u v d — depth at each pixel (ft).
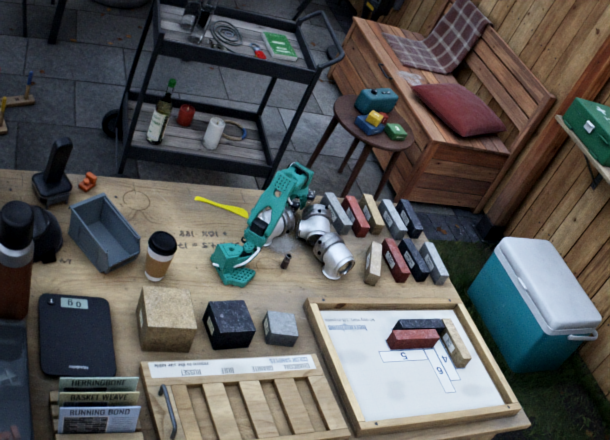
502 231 12.992
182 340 4.367
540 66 12.553
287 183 5.112
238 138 9.948
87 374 3.852
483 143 12.338
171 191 5.517
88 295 4.337
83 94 10.076
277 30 9.531
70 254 4.482
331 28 9.306
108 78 10.711
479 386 5.668
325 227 5.876
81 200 4.891
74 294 4.272
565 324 10.097
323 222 5.887
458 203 13.036
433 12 15.151
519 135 12.521
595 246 11.423
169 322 4.256
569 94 11.465
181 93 11.507
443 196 12.703
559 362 11.035
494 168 12.781
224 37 8.603
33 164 8.462
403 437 4.932
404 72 12.912
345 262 5.623
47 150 8.798
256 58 8.373
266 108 12.502
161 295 4.374
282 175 5.104
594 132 10.042
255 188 10.690
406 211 6.832
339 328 5.351
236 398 4.400
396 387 5.203
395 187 12.376
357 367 5.152
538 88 12.276
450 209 13.143
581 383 11.229
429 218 12.564
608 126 10.081
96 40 11.301
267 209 5.996
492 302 10.997
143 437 3.840
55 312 4.016
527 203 12.666
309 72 8.833
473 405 5.472
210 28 8.640
